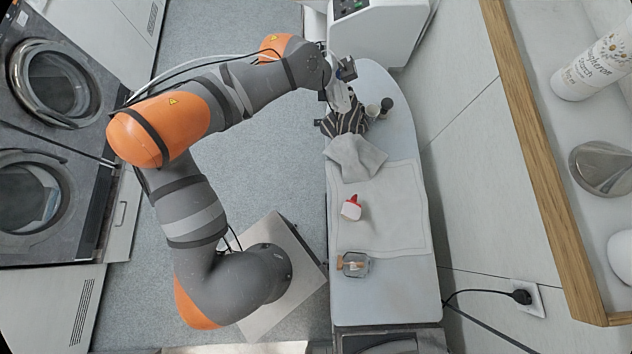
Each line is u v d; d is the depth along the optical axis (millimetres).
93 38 1545
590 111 422
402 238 900
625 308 332
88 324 1482
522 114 413
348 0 1074
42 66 1419
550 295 583
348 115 931
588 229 363
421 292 847
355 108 909
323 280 975
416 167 981
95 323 1600
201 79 513
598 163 364
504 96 706
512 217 689
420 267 871
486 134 787
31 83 1482
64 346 1343
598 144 380
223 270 579
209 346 1565
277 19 2366
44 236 1153
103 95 1485
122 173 1621
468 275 905
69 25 1399
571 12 488
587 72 376
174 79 2154
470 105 865
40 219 1240
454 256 999
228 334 1587
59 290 1326
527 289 628
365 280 858
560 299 559
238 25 2340
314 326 1604
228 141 1984
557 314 568
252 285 579
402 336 809
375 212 927
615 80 367
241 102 552
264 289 600
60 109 1503
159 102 447
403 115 1050
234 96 538
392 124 1037
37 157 1133
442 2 1035
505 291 724
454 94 965
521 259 662
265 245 1000
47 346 1256
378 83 1096
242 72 544
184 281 542
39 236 1133
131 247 1739
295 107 2081
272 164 1930
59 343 1317
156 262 1711
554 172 363
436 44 1097
